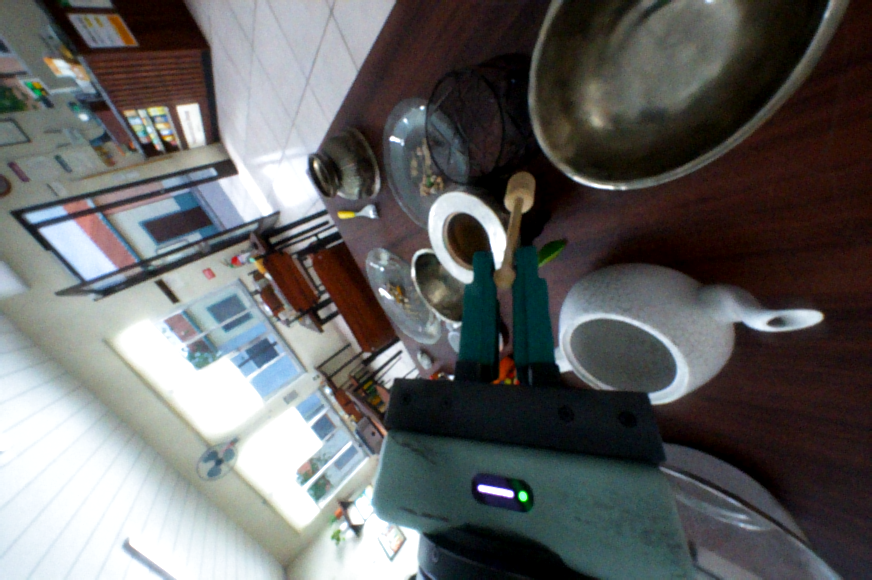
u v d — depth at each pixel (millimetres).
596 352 303
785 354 212
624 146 184
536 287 130
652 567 66
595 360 297
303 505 4593
